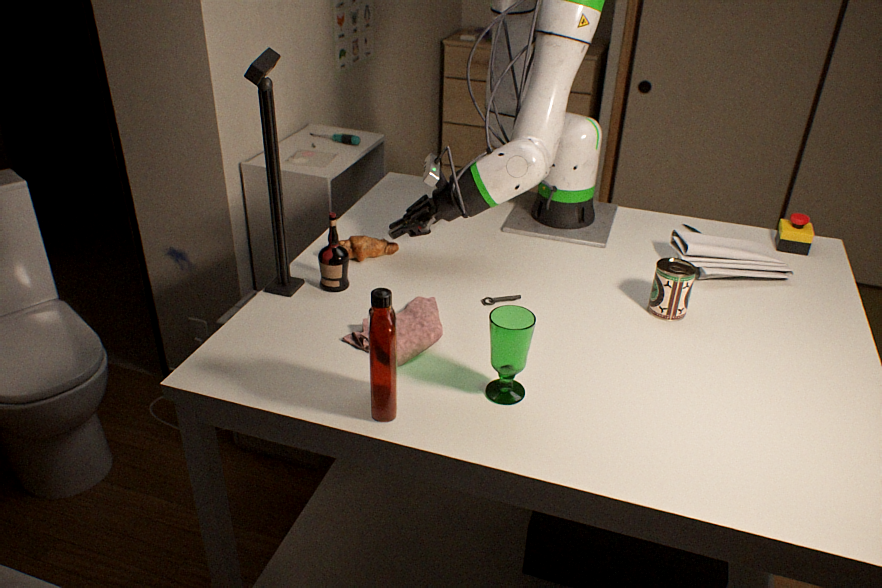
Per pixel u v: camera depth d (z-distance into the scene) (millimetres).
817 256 1681
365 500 1914
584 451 1106
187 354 2598
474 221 1795
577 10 1460
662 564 1576
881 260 3343
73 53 4401
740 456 1106
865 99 3056
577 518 1082
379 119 3136
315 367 1269
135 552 2037
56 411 1967
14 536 2074
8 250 2180
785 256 1677
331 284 1477
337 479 1975
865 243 3331
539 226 1755
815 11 2991
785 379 1275
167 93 2084
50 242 3608
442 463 1101
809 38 3044
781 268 1546
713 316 1446
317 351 1309
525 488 1072
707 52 3199
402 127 3403
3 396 1894
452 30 3794
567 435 1136
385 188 1958
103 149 4649
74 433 2142
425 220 1529
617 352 1331
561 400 1209
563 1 1461
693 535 1014
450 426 1146
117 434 2443
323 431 1150
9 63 4482
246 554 2040
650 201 3607
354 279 1535
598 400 1211
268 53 1285
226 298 2398
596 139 1660
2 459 2332
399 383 1236
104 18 2035
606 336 1375
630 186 3605
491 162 1459
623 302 1483
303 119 2526
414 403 1192
